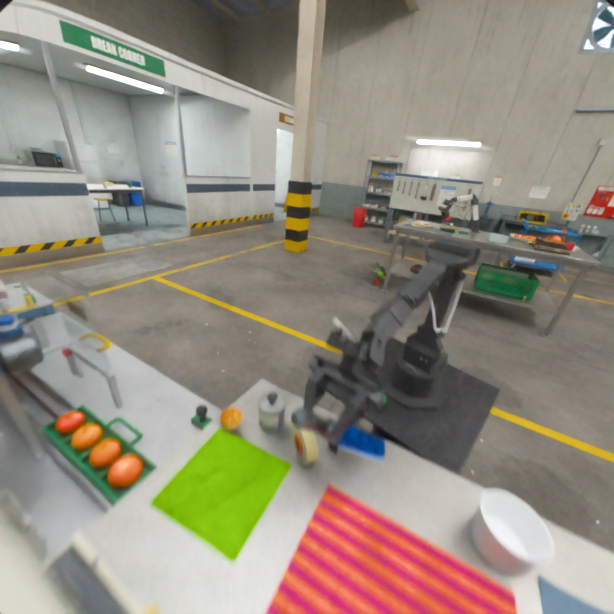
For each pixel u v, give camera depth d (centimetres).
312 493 51.3
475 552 45.4
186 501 48.1
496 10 594.6
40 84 598.2
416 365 81.8
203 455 55.9
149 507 46.8
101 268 363.1
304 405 48.9
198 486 50.4
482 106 658.7
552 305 315.0
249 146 611.2
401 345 107.2
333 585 39.8
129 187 556.5
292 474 54.2
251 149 616.0
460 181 535.3
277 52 842.7
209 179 546.8
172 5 762.7
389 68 720.6
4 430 71.8
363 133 806.4
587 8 531.3
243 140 613.1
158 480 50.8
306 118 416.4
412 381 79.2
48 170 343.9
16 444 68.7
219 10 838.7
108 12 656.2
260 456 56.8
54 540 52.9
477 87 651.3
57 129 641.1
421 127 732.2
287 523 46.6
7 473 62.7
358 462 57.7
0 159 580.9
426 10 648.0
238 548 42.9
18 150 598.5
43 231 357.3
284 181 988.4
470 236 325.0
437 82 683.4
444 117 701.0
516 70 611.4
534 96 611.9
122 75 542.3
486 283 335.7
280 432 62.6
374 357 50.1
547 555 40.3
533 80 604.3
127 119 750.6
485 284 355.2
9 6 274.6
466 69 649.7
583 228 637.0
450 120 697.2
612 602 40.8
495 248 301.7
